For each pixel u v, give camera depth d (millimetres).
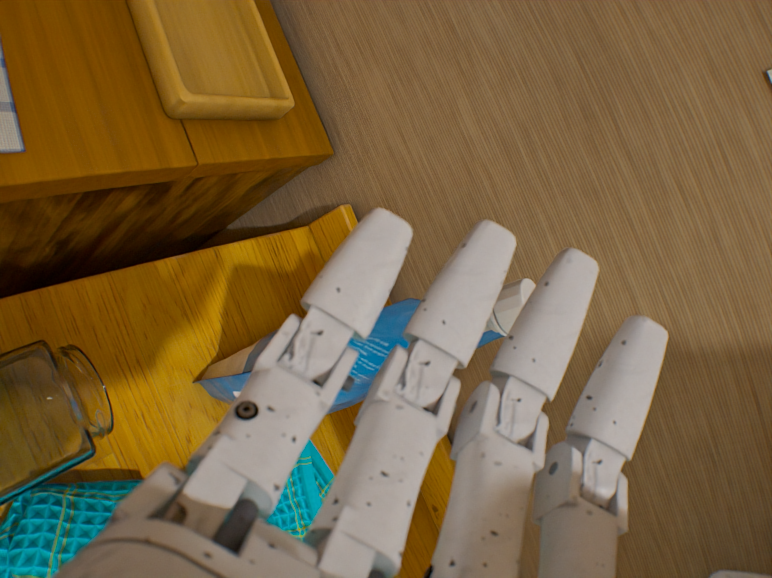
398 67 381
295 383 79
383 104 397
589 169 319
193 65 331
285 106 363
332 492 73
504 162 352
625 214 312
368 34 389
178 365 319
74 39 275
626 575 369
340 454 393
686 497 328
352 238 93
